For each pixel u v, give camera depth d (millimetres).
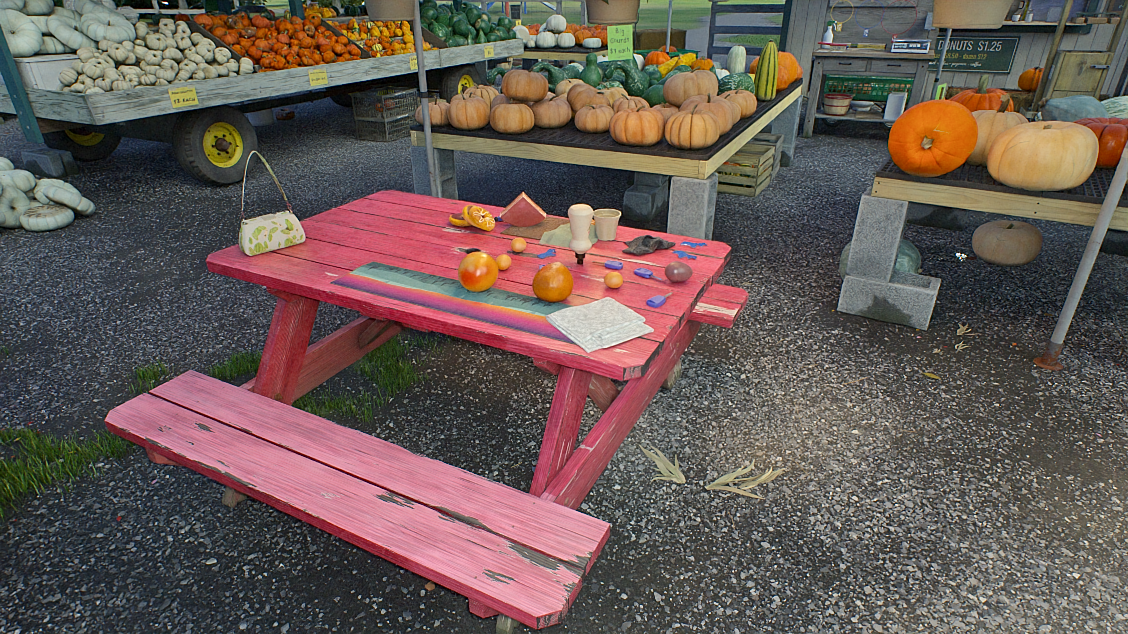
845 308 3175
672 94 3737
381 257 1989
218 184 5216
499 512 1475
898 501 2022
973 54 7953
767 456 2222
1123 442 2280
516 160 6050
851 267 3083
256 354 2860
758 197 4941
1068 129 2454
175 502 2045
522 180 5426
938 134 2613
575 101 3784
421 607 1685
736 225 4358
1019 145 2507
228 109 5129
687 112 3298
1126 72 6397
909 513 1974
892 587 1731
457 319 1613
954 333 2996
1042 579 1759
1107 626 1631
